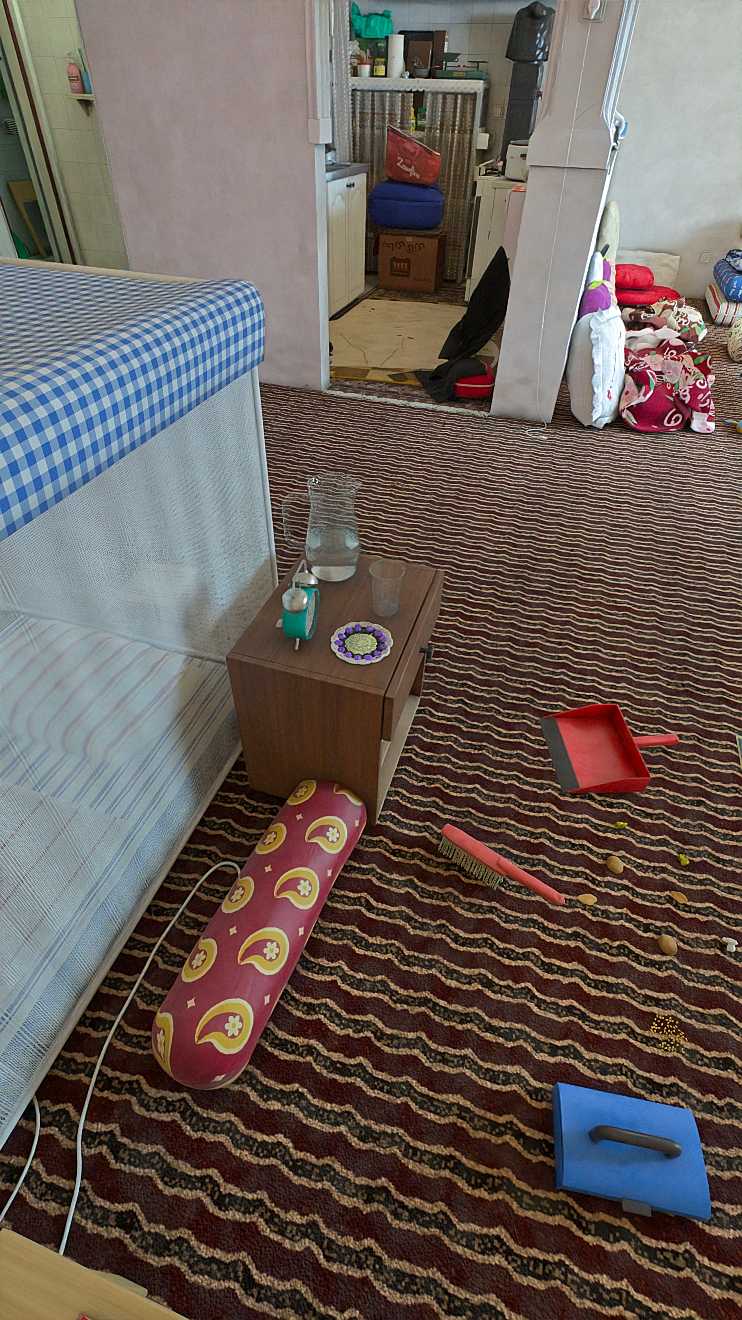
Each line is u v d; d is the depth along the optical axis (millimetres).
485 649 1862
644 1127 953
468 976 1166
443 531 2366
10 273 1085
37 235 4842
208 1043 942
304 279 3106
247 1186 937
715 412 3358
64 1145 968
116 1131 982
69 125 3616
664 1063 1070
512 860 1346
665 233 5111
